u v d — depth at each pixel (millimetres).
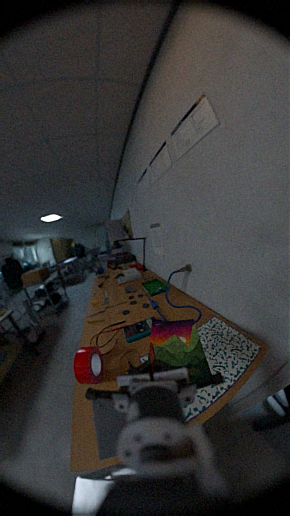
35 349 889
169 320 500
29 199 1560
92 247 7862
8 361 518
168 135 442
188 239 602
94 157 1194
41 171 1033
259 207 223
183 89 200
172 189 604
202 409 126
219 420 266
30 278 1531
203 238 494
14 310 1919
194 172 412
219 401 130
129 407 50
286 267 180
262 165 165
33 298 1669
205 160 333
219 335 338
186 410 134
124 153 1233
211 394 155
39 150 689
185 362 276
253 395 195
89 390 79
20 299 2591
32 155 700
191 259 616
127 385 89
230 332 331
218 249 424
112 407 158
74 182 1694
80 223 5726
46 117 384
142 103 475
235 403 268
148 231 1141
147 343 388
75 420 108
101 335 451
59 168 1152
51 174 1204
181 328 427
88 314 622
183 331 411
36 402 359
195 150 351
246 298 321
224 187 313
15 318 1598
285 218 161
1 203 1145
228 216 339
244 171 222
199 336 366
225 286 417
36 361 797
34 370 673
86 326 514
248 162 197
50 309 1818
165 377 92
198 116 242
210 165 325
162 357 314
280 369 141
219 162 285
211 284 499
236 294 365
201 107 206
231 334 320
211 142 269
